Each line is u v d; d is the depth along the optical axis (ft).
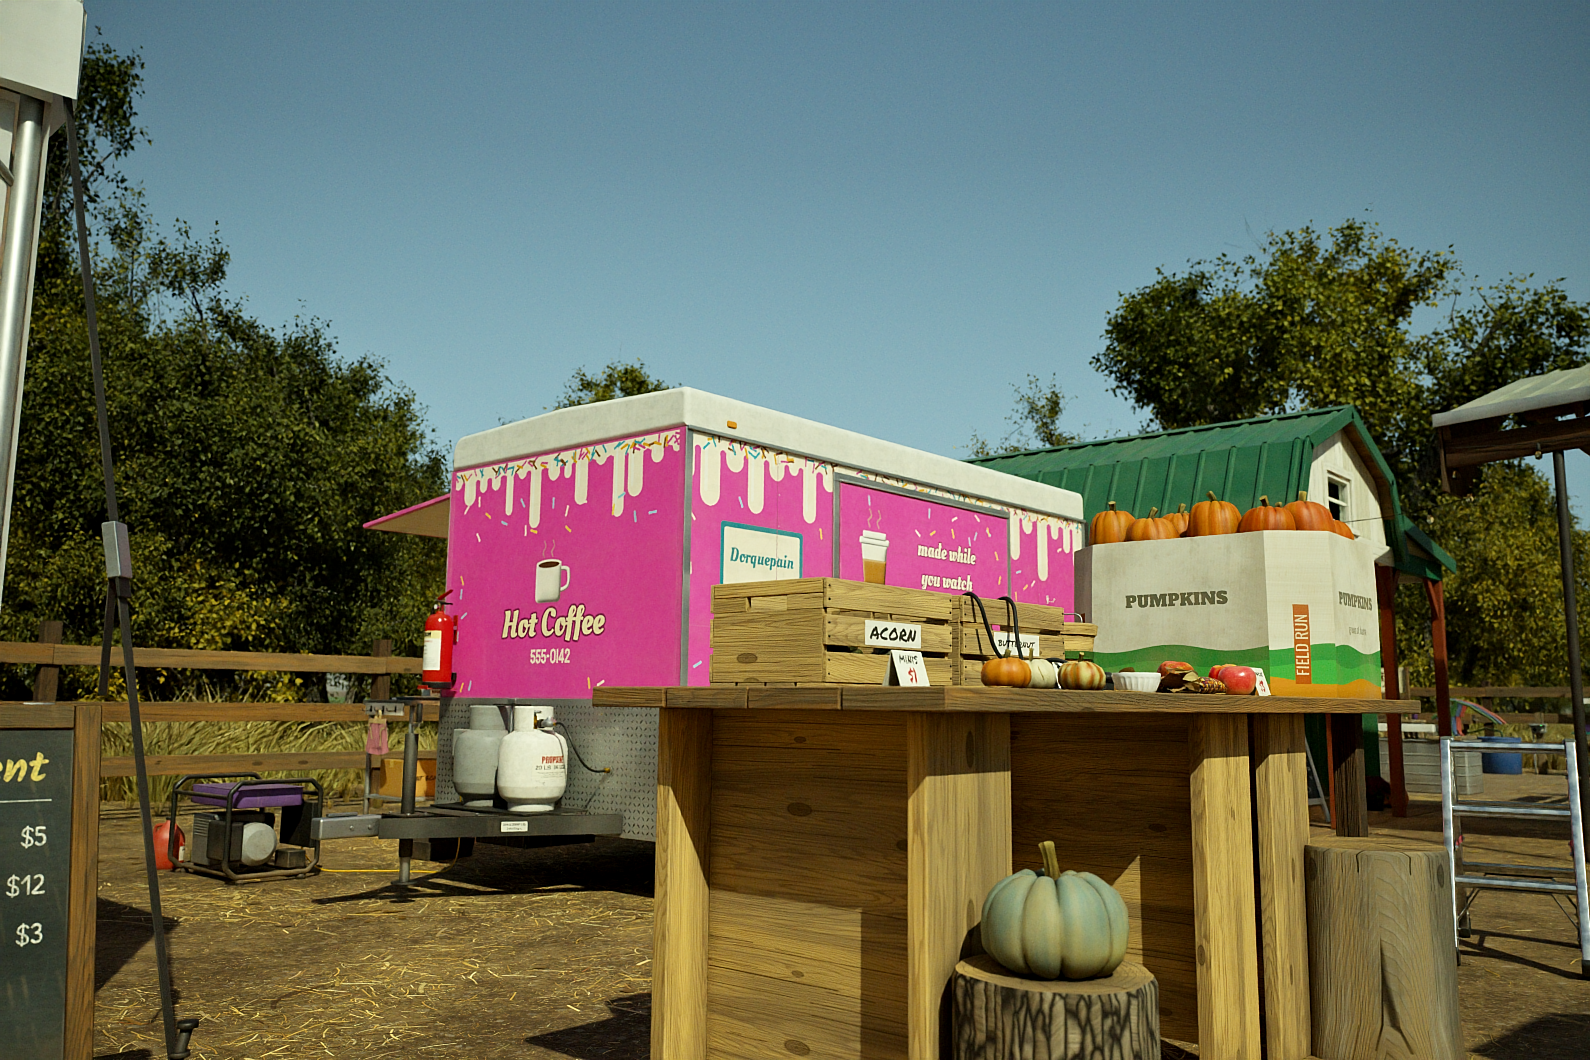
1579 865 13.674
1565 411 31.903
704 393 18.475
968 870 6.777
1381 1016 9.964
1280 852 10.186
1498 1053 10.427
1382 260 114.794
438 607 21.122
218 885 18.899
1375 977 10.025
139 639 41.557
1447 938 10.075
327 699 51.609
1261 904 10.100
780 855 7.631
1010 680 7.217
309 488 45.173
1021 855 10.548
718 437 18.606
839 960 7.243
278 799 19.695
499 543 20.857
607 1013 11.428
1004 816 7.095
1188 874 9.578
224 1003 11.641
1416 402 106.645
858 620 8.234
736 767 7.959
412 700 26.726
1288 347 104.316
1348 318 107.380
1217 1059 8.946
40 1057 6.856
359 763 32.475
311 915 16.389
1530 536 73.518
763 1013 7.577
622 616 18.578
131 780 33.753
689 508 18.005
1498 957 14.482
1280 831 10.225
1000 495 24.506
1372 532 33.168
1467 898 15.704
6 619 39.988
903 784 7.087
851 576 20.655
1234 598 11.173
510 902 17.619
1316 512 11.550
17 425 8.627
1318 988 10.313
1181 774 9.706
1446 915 10.104
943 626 9.007
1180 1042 10.659
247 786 19.937
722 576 18.415
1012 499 24.838
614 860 22.380
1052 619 10.164
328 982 12.547
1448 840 14.415
